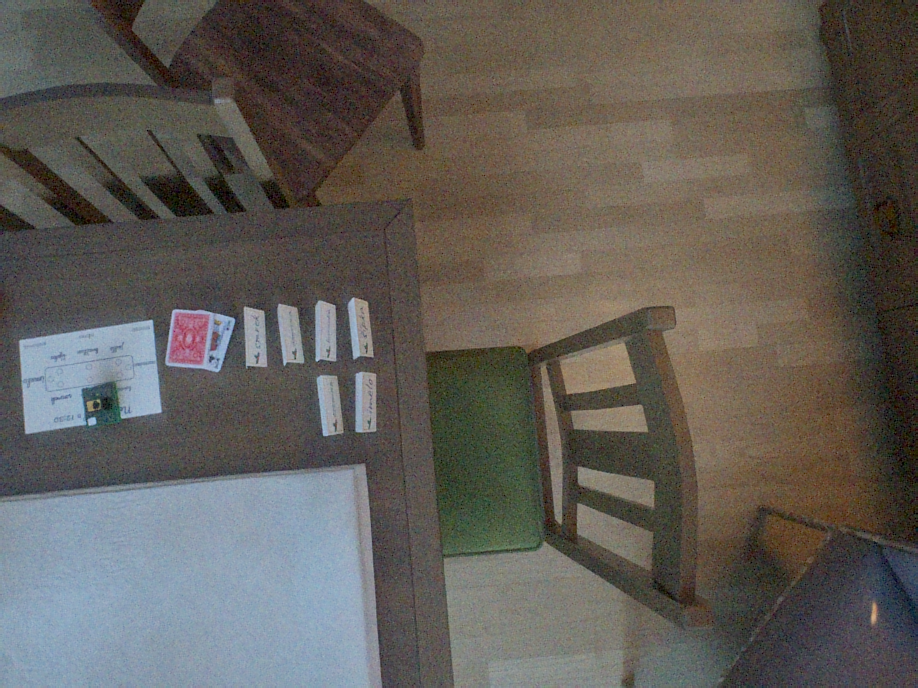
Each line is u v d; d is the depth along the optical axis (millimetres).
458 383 1115
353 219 865
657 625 1516
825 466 1575
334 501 772
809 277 1644
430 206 1661
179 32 1724
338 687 742
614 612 1519
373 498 812
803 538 1549
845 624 1096
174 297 847
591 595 1524
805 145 1697
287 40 1244
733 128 1702
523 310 1623
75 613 773
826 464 1576
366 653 747
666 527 695
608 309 1626
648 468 753
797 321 1627
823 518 1557
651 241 1654
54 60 1708
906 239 1442
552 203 1665
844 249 1656
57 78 1700
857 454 1580
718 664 1505
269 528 793
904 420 1489
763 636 1200
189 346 821
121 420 813
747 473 1570
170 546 786
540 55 1726
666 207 1667
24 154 821
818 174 1686
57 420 821
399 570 799
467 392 1113
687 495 655
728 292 1636
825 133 1703
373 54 1233
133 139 813
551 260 1643
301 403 828
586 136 1694
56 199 895
